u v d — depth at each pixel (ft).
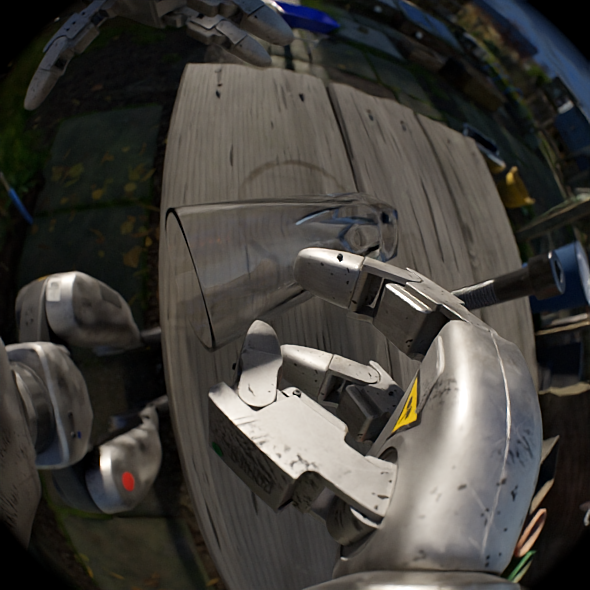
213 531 0.530
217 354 0.651
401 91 6.080
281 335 0.715
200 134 0.751
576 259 3.263
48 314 0.769
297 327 0.734
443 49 9.178
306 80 0.985
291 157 0.846
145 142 3.351
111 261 2.926
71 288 0.850
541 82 14.557
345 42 6.008
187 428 0.583
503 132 9.014
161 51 3.785
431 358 0.258
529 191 8.228
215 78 0.831
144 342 2.739
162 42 3.845
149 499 2.448
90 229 2.867
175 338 0.623
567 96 11.935
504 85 15.025
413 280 0.380
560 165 15.541
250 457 0.219
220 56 4.228
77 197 2.854
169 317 0.629
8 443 0.265
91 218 2.901
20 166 2.279
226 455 0.252
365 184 0.934
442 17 10.866
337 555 0.191
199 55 4.058
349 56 5.749
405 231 0.953
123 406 2.648
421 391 0.244
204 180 0.726
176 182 0.701
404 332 0.343
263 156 0.810
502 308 1.113
